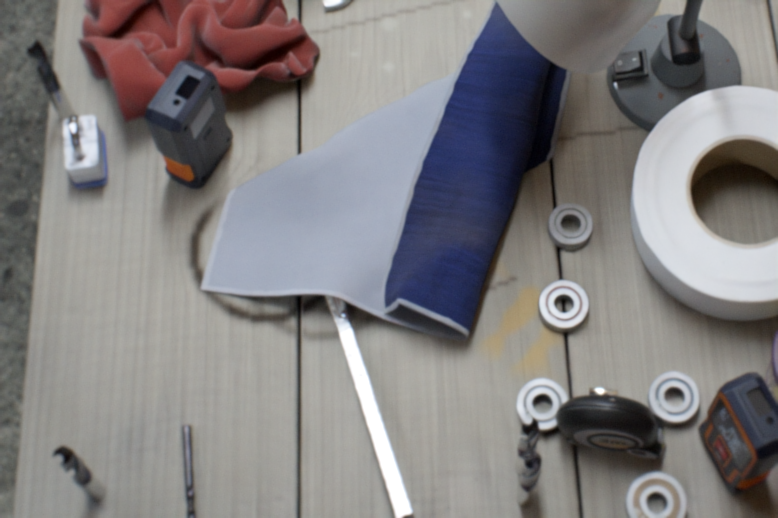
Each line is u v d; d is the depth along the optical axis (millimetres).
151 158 1093
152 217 1071
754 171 1109
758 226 1088
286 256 1050
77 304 1038
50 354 1020
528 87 1102
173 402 1008
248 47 1100
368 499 983
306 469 990
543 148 1104
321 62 1136
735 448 944
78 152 1041
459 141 1092
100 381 1013
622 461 1002
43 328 1029
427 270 1025
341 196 1070
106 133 1101
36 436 994
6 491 1740
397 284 1026
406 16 1158
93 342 1026
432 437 1004
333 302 1029
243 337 1032
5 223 1897
